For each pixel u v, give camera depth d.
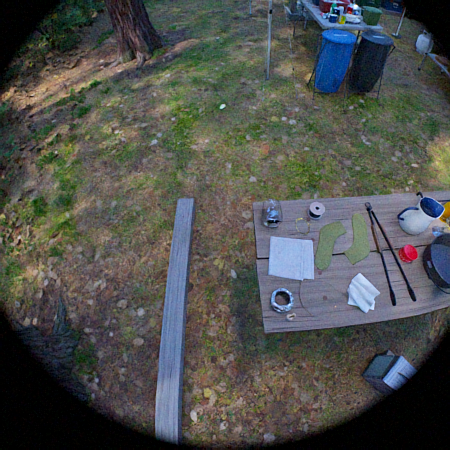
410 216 0.871
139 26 3.340
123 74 3.426
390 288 0.786
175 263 1.616
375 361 1.189
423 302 0.756
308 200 1.043
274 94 2.803
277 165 2.164
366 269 0.851
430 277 0.726
